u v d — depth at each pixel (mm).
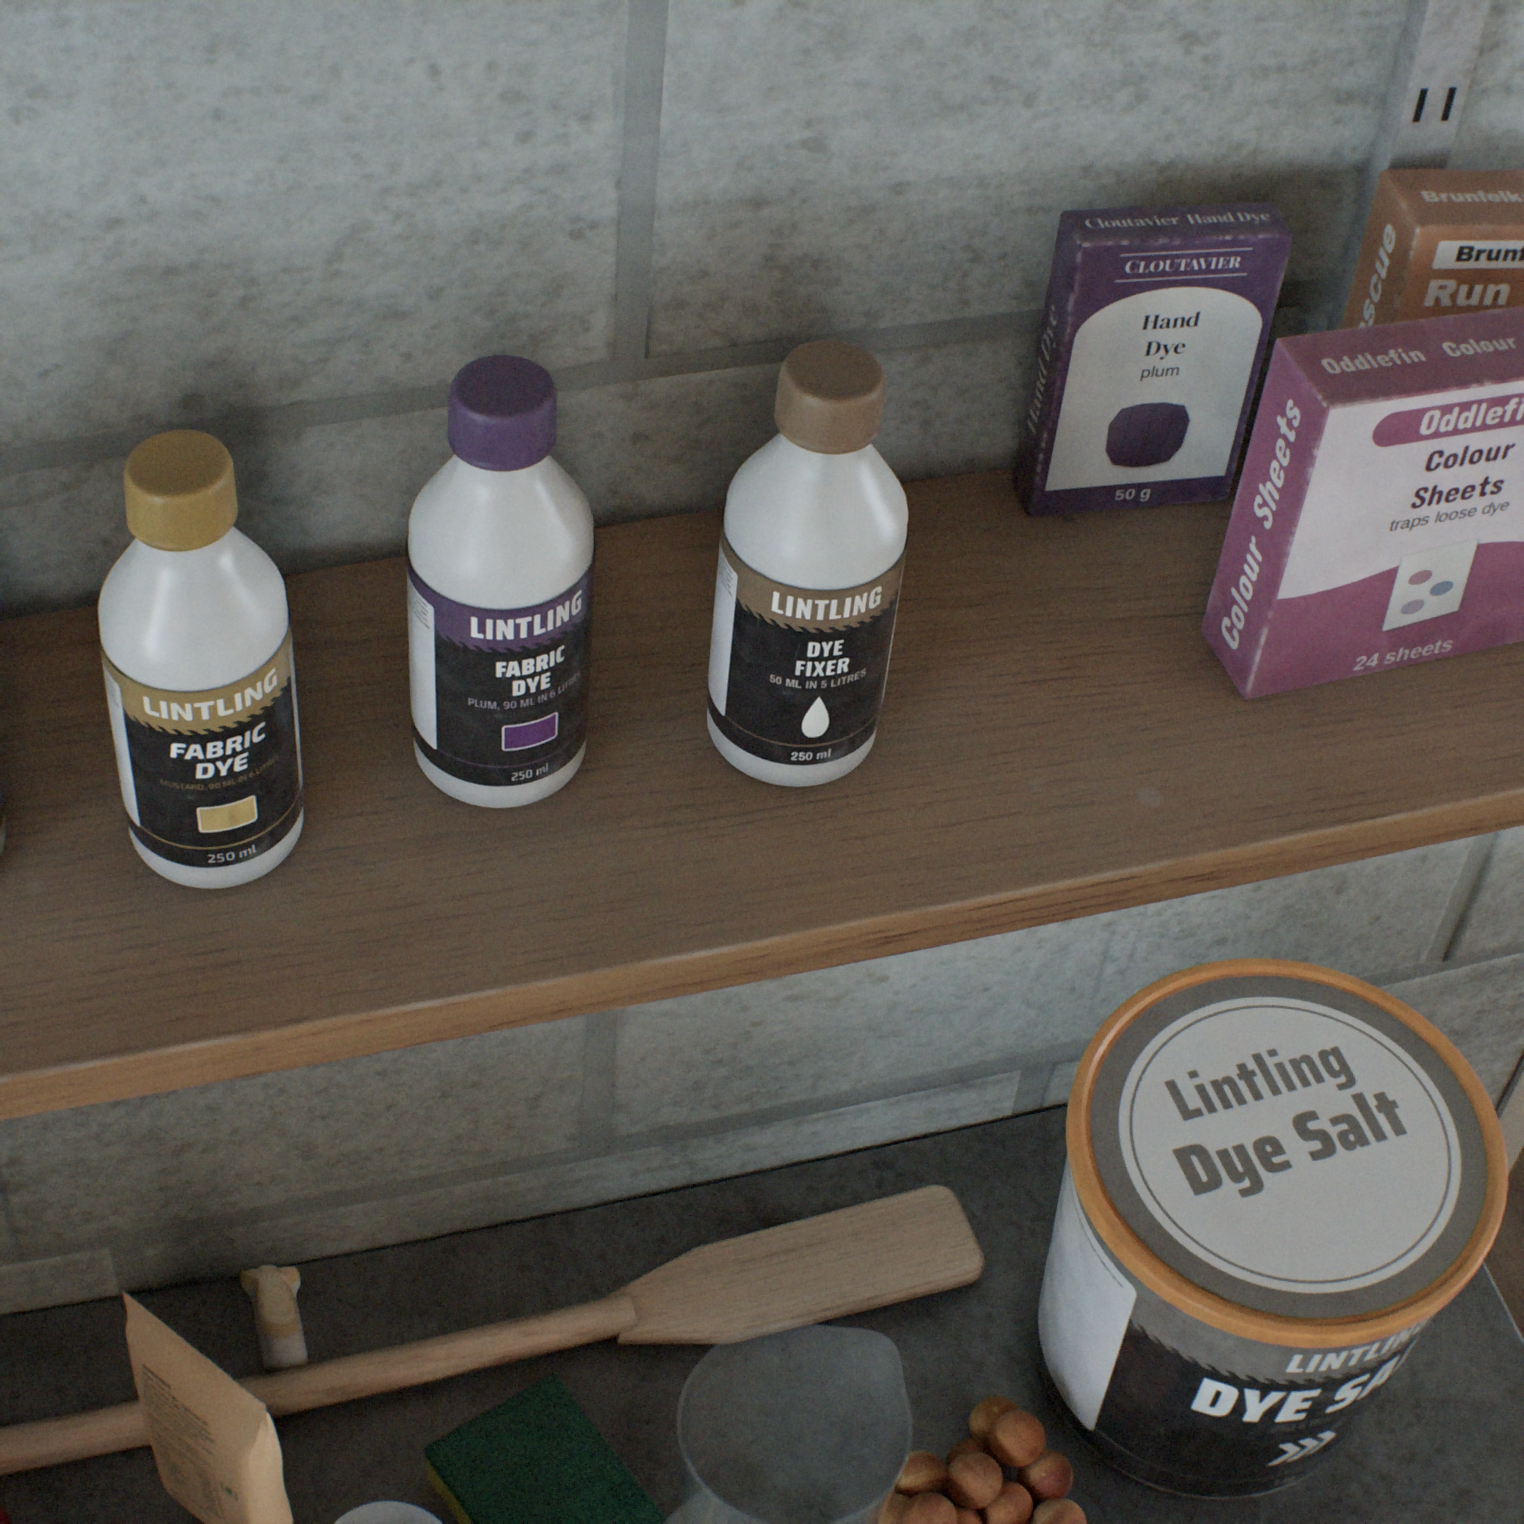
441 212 773
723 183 797
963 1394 1142
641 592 845
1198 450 879
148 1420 980
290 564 857
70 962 721
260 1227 1138
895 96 791
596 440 859
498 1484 1058
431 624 724
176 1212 1109
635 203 795
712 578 852
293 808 741
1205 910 1178
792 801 786
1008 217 842
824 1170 1222
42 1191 1069
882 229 830
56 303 751
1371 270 855
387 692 804
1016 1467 1117
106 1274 1130
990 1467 1070
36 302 749
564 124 763
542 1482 1060
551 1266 1172
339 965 729
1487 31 839
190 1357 937
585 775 787
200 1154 1083
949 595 855
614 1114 1154
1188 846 786
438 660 732
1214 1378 1022
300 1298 1148
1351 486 771
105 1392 1103
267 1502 973
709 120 778
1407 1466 1128
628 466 872
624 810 778
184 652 672
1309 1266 1000
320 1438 1099
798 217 816
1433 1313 1022
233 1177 1102
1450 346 769
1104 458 872
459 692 737
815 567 721
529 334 818
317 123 735
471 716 742
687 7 745
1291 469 770
